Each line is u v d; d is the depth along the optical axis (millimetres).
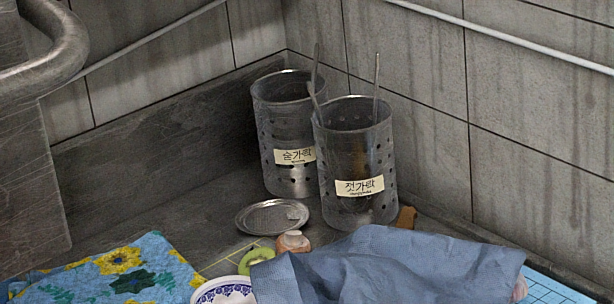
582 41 1459
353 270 1435
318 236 1751
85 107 1765
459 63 1649
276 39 1947
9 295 1656
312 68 1843
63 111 1744
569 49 1481
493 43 1582
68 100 1744
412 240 1551
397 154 1838
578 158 1539
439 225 1744
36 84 812
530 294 1573
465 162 1719
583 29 1451
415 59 1719
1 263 930
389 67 1773
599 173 1520
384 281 1454
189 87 1870
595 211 1551
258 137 1844
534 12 1503
